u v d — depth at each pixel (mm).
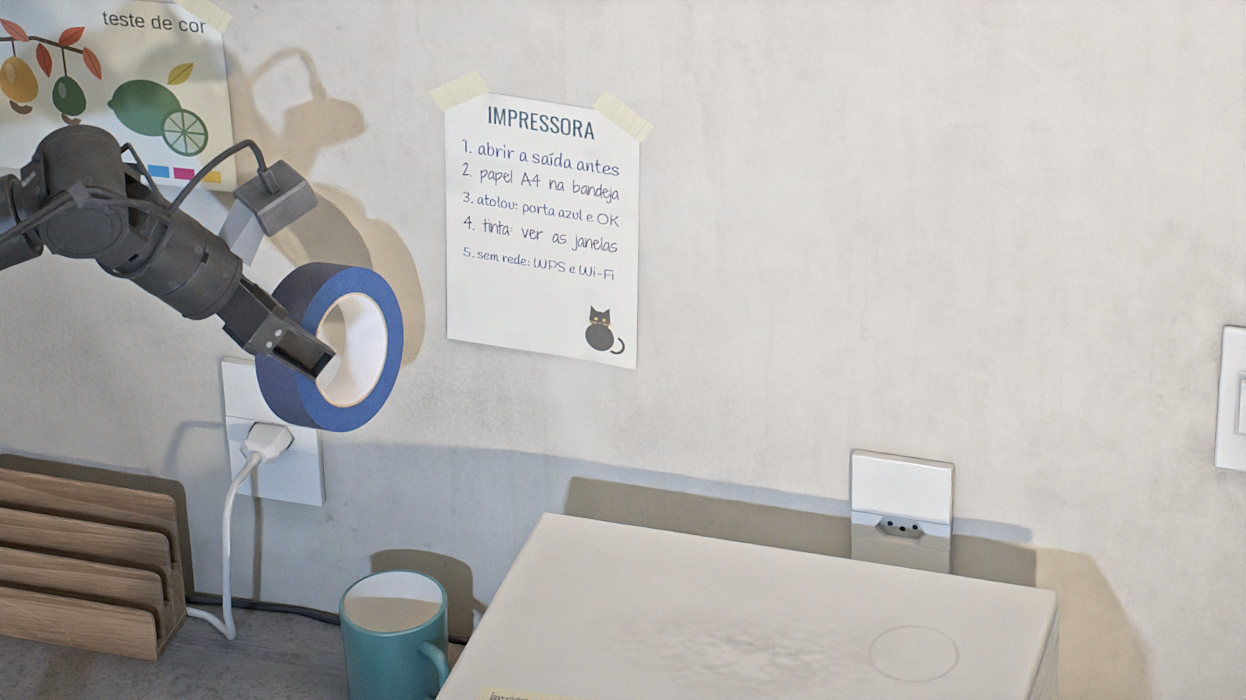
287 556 2534
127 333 2477
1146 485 2312
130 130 2390
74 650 2506
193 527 2544
